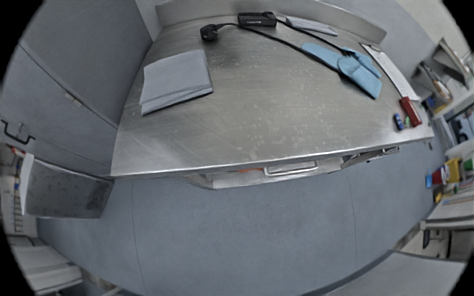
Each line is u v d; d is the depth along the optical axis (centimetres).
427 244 67.1
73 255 68.9
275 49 28.8
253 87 24.4
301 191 105.5
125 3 18.4
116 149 20.5
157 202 101.3
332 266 83.6
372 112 23.8
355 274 74.5
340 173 109.8
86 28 10.7
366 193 103.1
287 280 82.2
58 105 13.5
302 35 32.6
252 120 22.1
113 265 77.2
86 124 23.4
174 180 107.5
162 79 24.0
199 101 23.3
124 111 23.2
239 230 96.5
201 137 21.2
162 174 20.8
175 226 96.0
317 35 33.6
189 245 91.6
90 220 89.5
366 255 83.2
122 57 26.3
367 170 110.3
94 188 80.2
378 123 22.9
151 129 21.7
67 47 8.3
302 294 75.8
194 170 20.2
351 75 24.4
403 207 94.8
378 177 107.7
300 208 101.3
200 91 23.4
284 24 34.9
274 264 87.5
